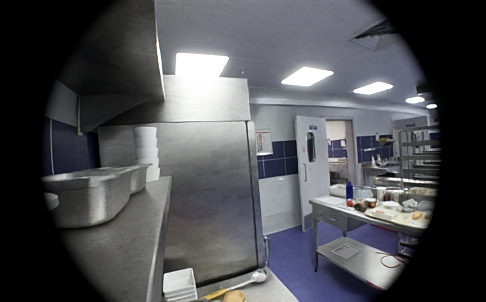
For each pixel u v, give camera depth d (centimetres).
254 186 89.7
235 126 86.1
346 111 385.7
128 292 8.9
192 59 195.8
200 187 79.7
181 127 77.2
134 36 30.4
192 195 78.4
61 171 41.5
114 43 31.1
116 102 57.7
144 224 20.1
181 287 63.8
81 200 17.8
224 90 84.4
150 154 59.0
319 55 206.2
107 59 36.2
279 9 128.1
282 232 307.6
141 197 34.8
